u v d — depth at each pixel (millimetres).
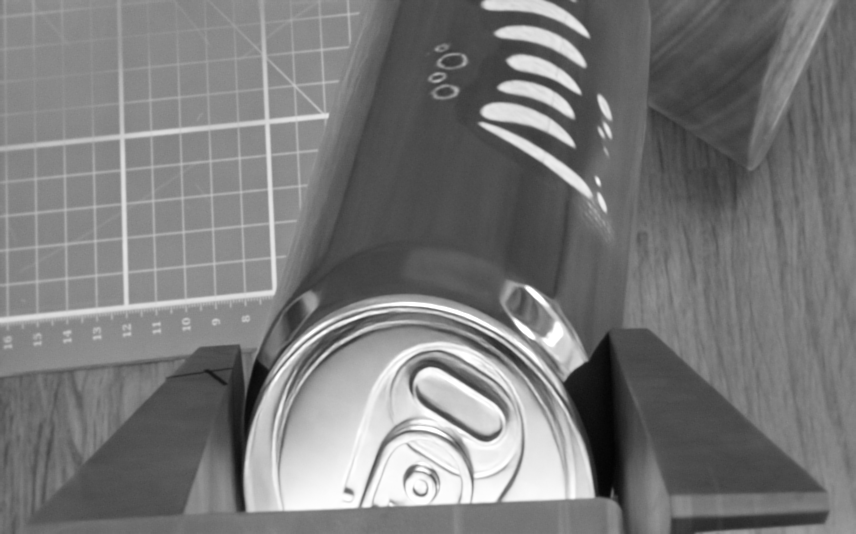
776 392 801
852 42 838
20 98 837
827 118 830
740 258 816
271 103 834
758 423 798
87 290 815
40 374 810
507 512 281
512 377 359
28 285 816
